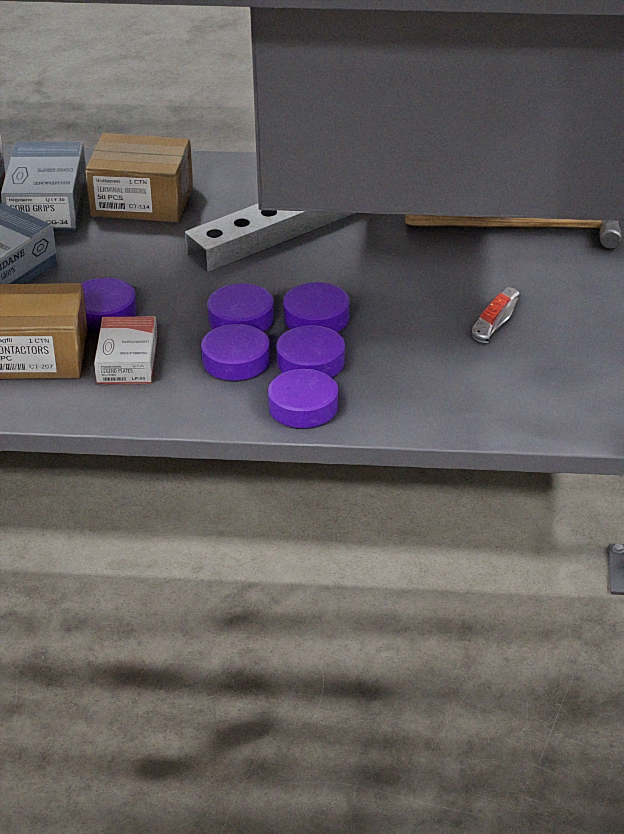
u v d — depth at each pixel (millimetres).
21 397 2498
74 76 3567
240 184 2889
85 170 2885
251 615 2470
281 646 2426
